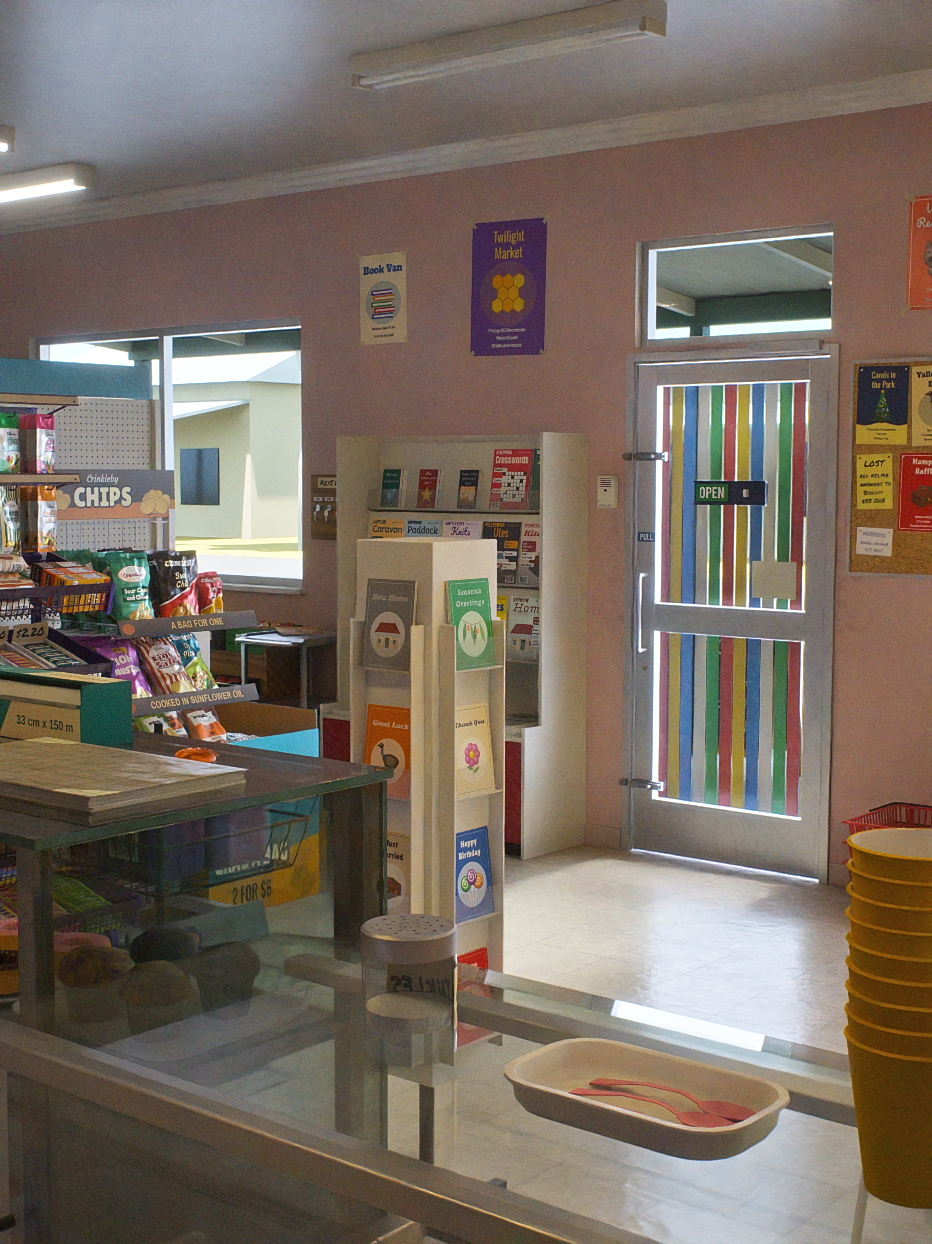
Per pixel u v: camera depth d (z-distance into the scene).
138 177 8.592
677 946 5.929
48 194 9.126
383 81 6.097
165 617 5.624
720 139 6.915
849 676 6.713
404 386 8.080
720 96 6.717
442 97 6.744
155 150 7.868
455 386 7.882
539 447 7.549
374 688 3.406
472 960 3.441
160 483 6.098
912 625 6.530
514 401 7.671
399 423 8.115
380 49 5.979
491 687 3.440
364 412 8.253
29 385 6.407
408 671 3.311
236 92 6.661
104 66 6.237
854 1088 0.988
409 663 3.309
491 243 7.690
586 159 7.335
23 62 6.178
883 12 5.486
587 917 6.312
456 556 3.340
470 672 3.395
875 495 6.576
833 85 6.489
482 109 6.966
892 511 6.538
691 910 6.416
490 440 7.758
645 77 6.396
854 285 6.587
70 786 1.638
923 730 6.531
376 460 8.128
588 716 7.529
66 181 8.246
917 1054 0.950
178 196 8.913
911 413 6.462
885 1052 0.957
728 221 6.917
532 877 6.933
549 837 7.375
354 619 3.456
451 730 3.312
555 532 7.277
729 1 5.361
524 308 7.598
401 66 5.963
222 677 8.473
